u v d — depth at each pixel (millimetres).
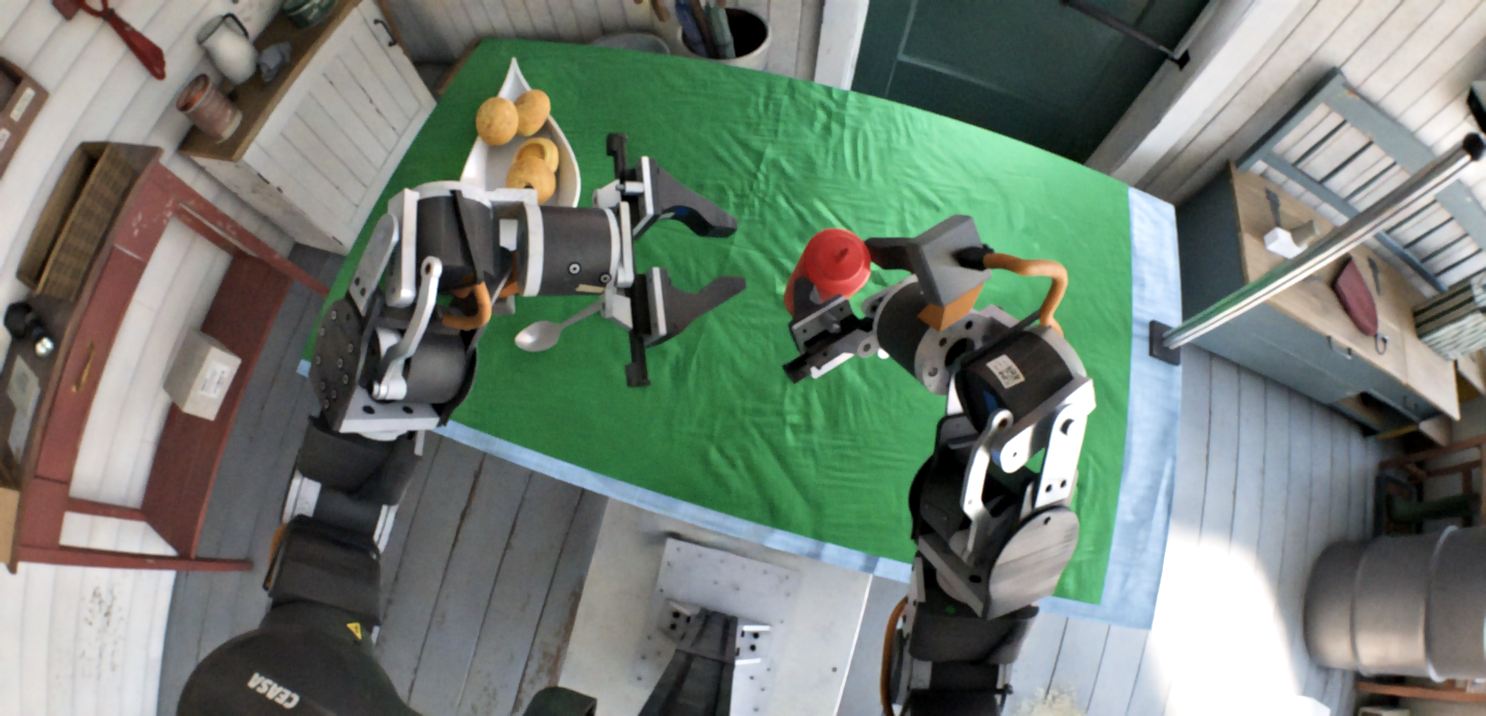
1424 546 774
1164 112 1109
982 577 296
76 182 656
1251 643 1149
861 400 675
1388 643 781
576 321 708
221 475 1359
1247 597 1194
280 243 1534
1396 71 579
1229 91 946
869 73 1573
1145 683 1152
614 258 320
